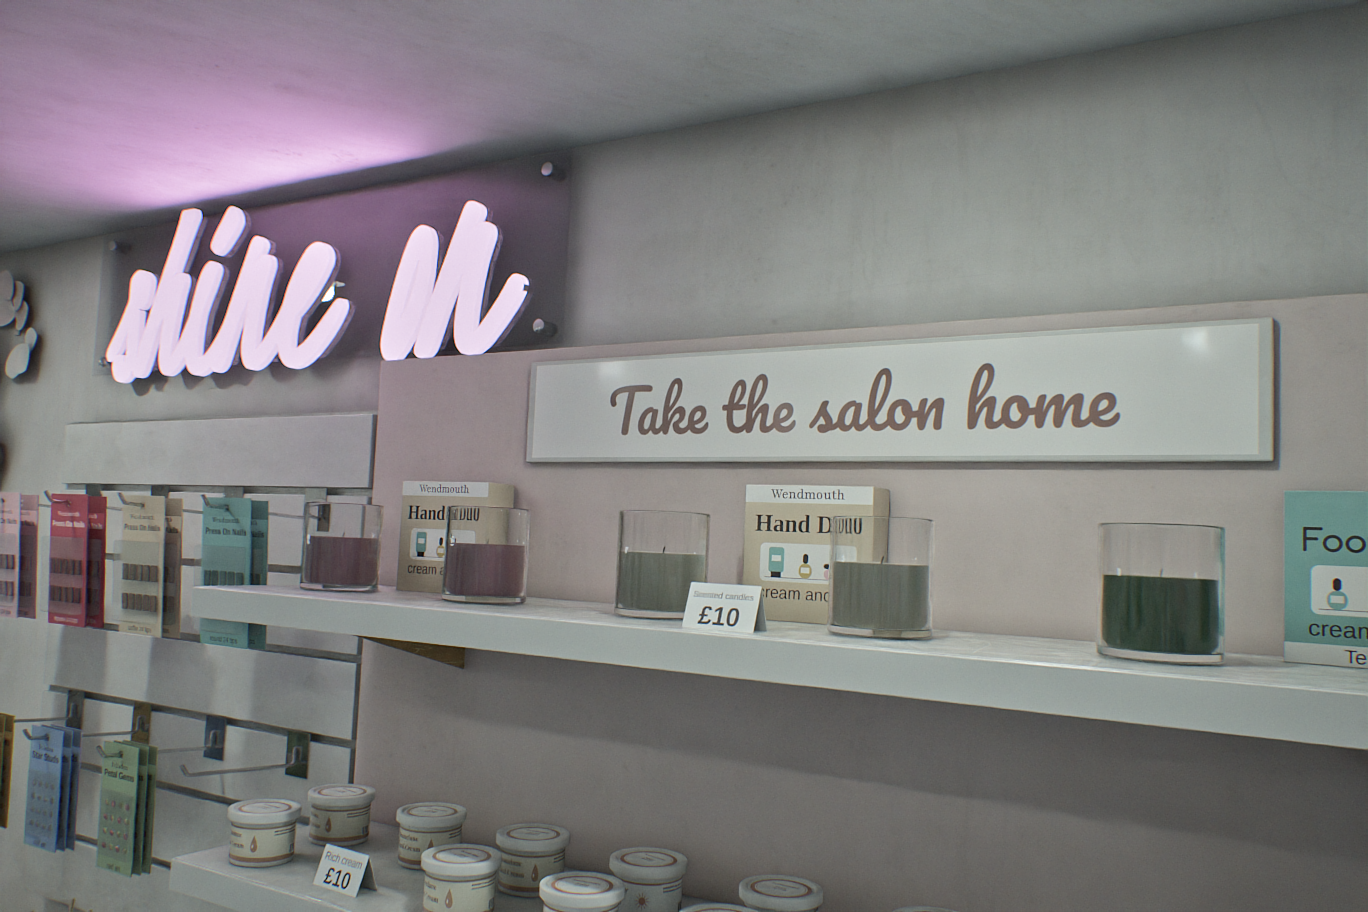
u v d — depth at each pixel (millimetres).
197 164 1408
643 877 977
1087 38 965
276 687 1413
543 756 1183
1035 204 1004
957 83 1053
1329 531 778
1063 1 903
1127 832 880
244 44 1050
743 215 1163
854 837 997
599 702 1152
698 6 938
